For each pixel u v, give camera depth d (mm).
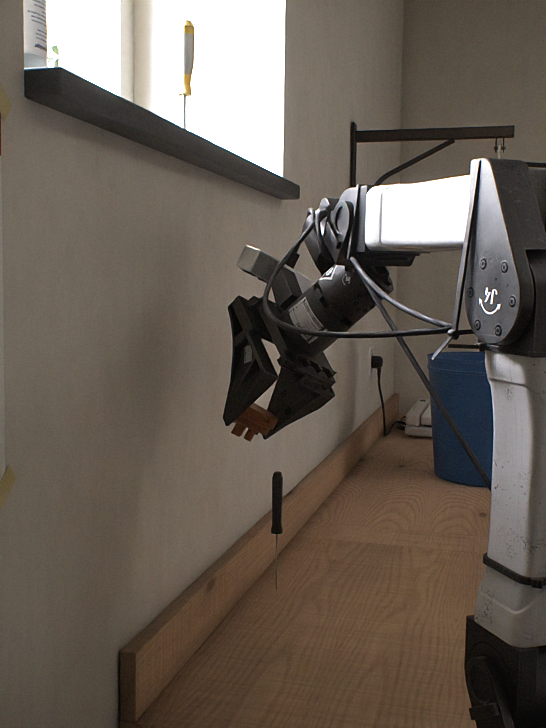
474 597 1235
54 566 741
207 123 1464
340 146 1917
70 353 755
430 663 1017
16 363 672
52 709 747
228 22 1443
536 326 556
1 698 669
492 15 2851
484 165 582
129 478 884
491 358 599
